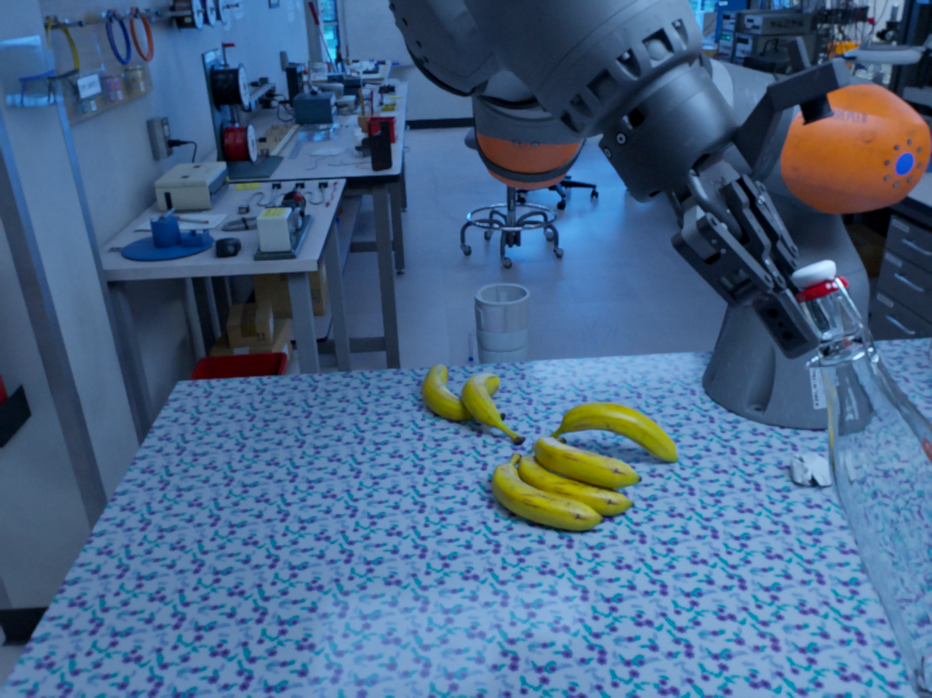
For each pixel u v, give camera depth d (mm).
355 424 1141
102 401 1804
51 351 1600
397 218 4052
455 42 465
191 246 1977
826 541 876
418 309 3739
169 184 2294
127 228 2187
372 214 5274
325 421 1152
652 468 1015
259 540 911
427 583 837
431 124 8122
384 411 1173
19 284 1540
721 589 814
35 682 735
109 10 2153
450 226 4959
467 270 4210
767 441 1064
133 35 2230
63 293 1642
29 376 1623
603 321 3537
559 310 3669
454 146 7277
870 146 912
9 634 1900
